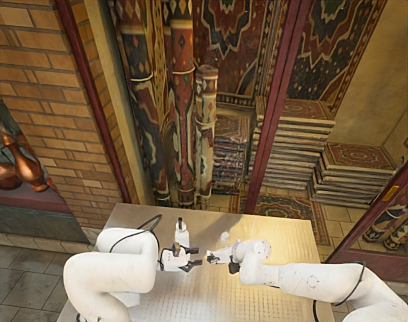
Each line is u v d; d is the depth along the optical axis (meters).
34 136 1.305
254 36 2.210
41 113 1.193
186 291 1.112
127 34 1.216
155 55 1.881
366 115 2.677
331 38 2.161
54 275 2.167
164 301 1.076
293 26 0.851
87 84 1.089
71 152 1.360
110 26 1.243
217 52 2.362
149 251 0.459
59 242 2.195
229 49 2.328
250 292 1.125
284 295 1.124
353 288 0.427
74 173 1.484
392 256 1.822
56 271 2.194
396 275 2.016
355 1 1.962
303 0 0.798
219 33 2.244
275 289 1.142
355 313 0.388
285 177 2.732
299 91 2.546
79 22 1.012
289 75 0.969
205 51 2.355
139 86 1.406
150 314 1.042
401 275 2.008
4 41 0.966
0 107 3.123
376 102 2.564
